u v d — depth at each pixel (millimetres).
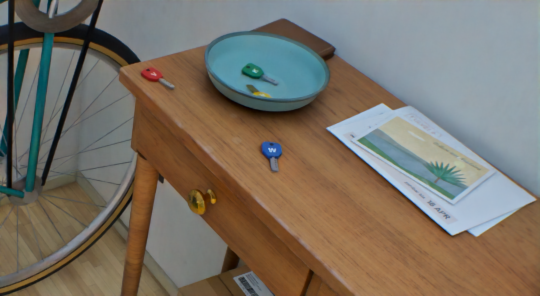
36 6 1290
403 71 1023
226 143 913
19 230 1942
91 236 1728
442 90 978
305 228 812
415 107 1024
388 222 832
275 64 1039
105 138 1882
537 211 870
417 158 919
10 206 2007
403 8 991
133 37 1612
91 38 1352
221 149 903
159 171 1051
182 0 1415
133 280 1280
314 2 1125
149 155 1061
